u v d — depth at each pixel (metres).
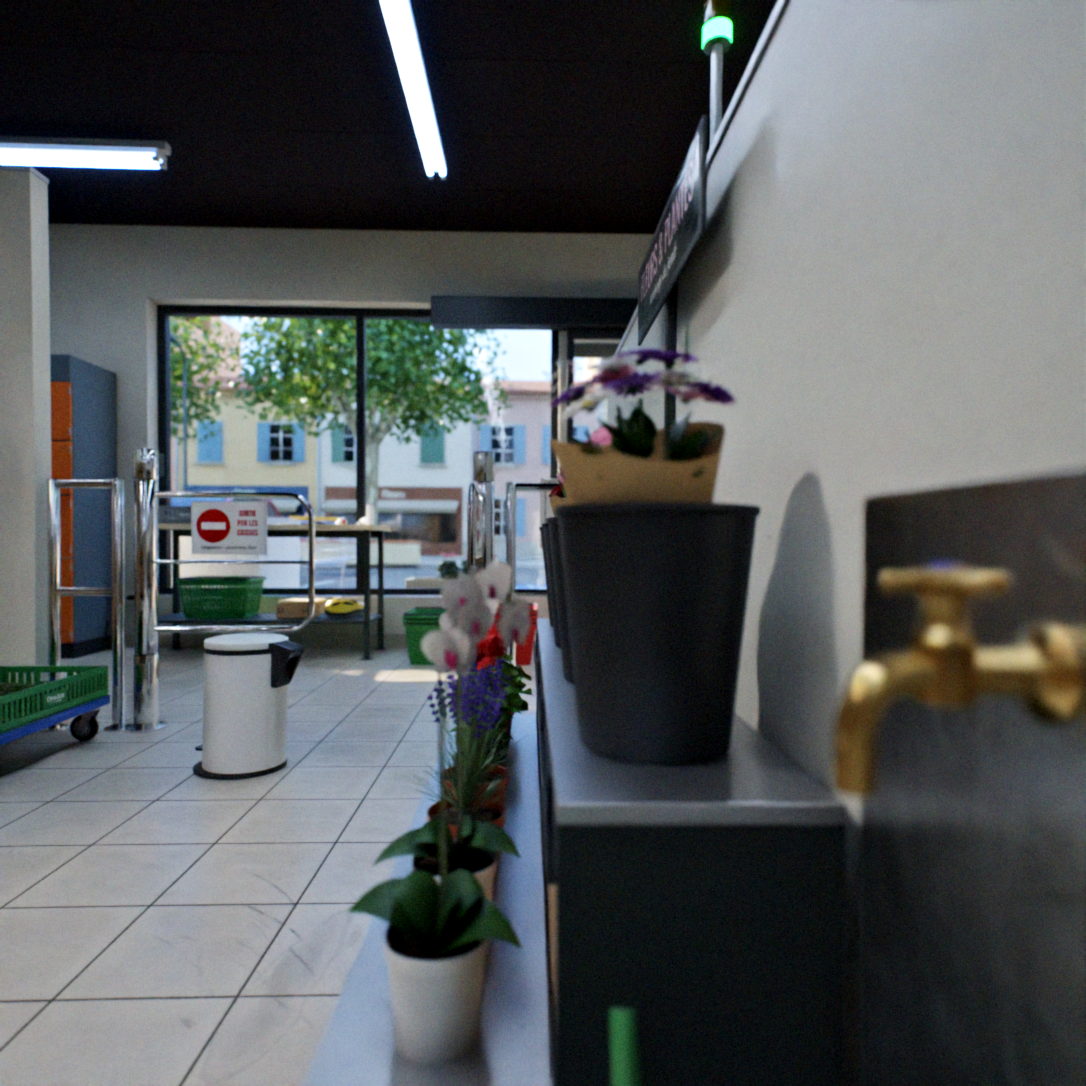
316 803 2.059
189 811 1.999
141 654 2.847
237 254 5.023
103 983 1.231
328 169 4.223
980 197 0.510
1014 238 0.474
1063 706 0.379
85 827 1.891
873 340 0.664
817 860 0.657
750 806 0.655
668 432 0.803
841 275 0.732
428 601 5.084
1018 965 0.424
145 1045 1.082
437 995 0.731
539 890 1.103
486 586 0.777
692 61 3.268
